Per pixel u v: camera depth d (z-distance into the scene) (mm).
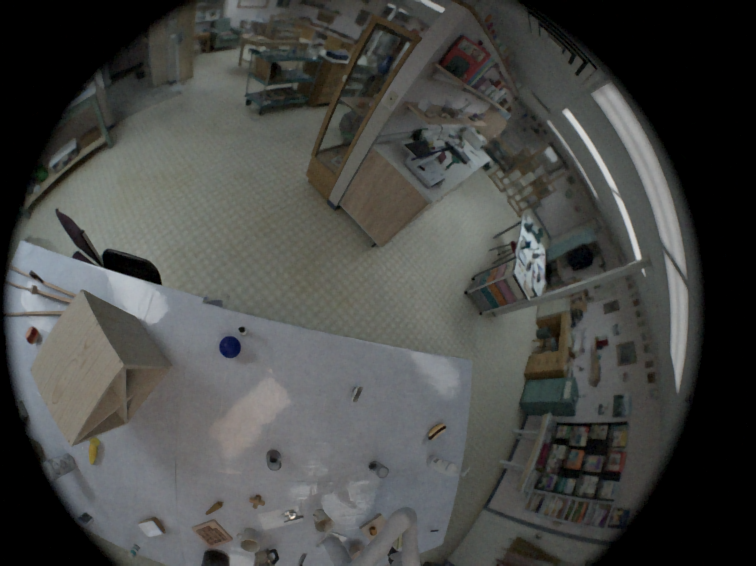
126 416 525
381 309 2104
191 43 1179
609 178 1151
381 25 664
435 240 2719
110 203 1179
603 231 3531
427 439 1135
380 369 1129
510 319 3098
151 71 1222
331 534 760
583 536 636
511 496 1858
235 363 859
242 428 796
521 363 2995
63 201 836
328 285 1945
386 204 1747
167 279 1380
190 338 798
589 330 2669
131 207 1295
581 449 1529
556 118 1750
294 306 1776
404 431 1091
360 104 1266
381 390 1101
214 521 579
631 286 2074
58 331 271
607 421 1436
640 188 511
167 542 420
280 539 674
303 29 2647
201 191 1641
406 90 933
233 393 822
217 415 767
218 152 1795
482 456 2206
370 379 1093
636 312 1776
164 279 1368
